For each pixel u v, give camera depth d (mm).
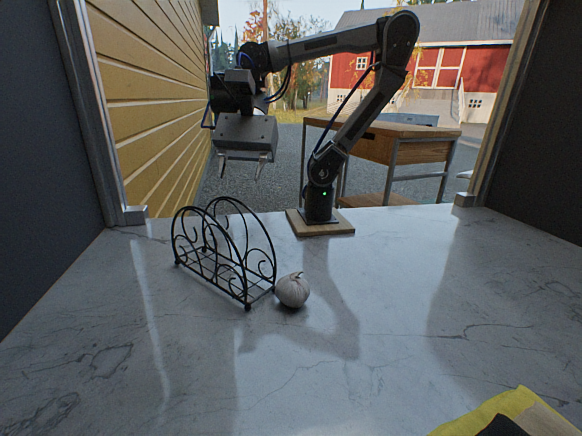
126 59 1054
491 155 769
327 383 289
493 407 262
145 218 616
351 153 1732
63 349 313
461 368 313
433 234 639
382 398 277
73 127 493
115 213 599
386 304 407
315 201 620
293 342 336
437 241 606
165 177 1573
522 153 721
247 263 492
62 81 468
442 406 272
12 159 350
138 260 486
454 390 288
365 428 250
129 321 355
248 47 503
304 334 348
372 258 527
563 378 307
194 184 2761
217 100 547
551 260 550
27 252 366
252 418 254
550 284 473
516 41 682
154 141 1384
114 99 927
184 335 339
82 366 295
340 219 666
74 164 490
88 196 532
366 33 494
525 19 662
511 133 746
